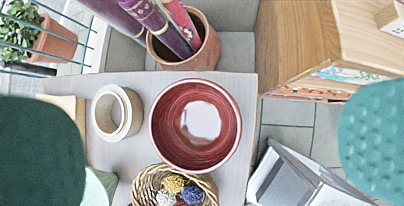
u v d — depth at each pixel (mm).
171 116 240
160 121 221
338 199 261
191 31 625
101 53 732
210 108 240
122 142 300
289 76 315
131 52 993
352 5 107
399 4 59
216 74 257
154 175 281
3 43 272
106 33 739
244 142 243
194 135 245
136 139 292
